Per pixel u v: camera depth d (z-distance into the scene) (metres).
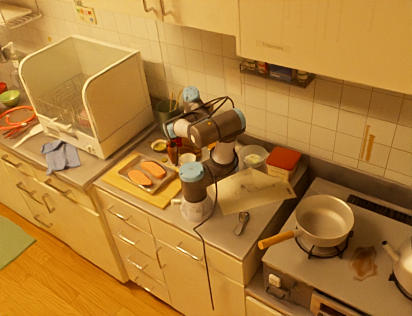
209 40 1.593
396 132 1.349
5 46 2.403
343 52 0.729
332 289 1.200
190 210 1.434
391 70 0.697
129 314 2.054
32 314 2.096
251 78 1.579
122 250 1.922
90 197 1.712
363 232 1.355
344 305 1.259
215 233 1.410
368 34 0.685
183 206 1.458
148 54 1.846
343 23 0.699
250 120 1.712
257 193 1.546
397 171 1.433
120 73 1.657
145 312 2.056
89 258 2.207
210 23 1.097
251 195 1.536
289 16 0.751
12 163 1.963
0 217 2.649
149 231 1.616
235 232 1.390
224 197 1.542
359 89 1.338
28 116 2.084
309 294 1.274
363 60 0.716
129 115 1.780
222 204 1.514
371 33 0.681
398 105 1.291
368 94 1.329
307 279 1.233
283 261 1.291
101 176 1.697
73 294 2.171
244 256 1.326
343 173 1.560
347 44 0.716
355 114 1.400
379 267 1.246
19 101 2.215
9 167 2.127
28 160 1.832
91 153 1.774
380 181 1.480
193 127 1.197
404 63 0.677
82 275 2.262
